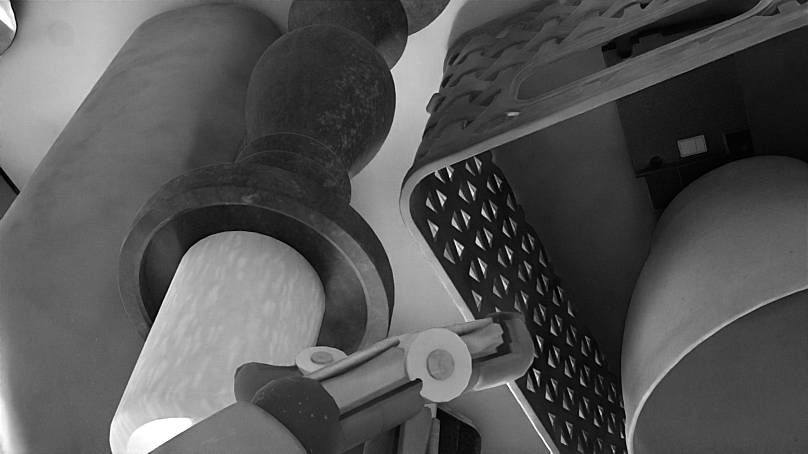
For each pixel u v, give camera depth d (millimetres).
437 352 154
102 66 493
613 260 519
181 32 439
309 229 254
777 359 502
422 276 547
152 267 266
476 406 598
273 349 228
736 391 499
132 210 334
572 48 391
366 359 154
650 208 499
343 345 274
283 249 254
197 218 255
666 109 450
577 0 434
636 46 439
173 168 358
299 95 312
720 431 487
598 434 507
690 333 377
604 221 506
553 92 366
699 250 400
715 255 392
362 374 151
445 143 375
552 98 362
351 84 320
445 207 419
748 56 448
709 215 415
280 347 231
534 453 617
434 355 154
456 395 155
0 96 509
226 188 242
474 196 454
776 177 421
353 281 262
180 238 260
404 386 151
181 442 135
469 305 406
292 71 318
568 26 413
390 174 512
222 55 423
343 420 145
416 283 550
